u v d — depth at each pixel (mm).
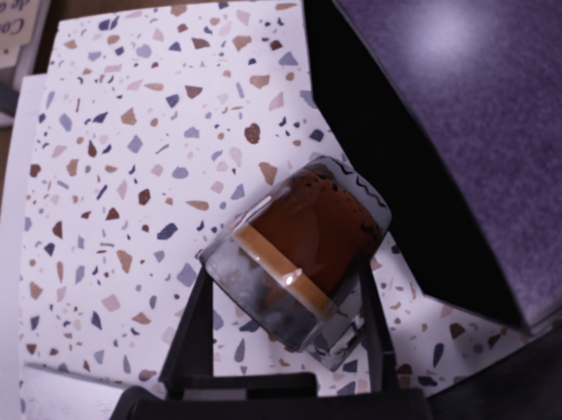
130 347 274
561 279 106
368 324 178
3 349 289
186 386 141
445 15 119
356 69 257
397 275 258
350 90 271
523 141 112
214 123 284
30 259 291
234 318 267
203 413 124
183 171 283
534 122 112
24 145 306
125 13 305
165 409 127
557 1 115
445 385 246
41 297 286
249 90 283
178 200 281
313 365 258
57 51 309
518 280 108
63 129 299
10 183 304
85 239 286
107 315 278
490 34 117
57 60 308
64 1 1204
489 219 111
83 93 300
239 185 277
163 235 279
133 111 293
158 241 279
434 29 119
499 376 221
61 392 267
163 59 295
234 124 282
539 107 112
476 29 117
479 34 117
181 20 297
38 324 284
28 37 932
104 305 279
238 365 264
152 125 289
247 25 290
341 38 207
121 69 298
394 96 267
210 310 202
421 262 253
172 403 129
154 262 278
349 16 123
